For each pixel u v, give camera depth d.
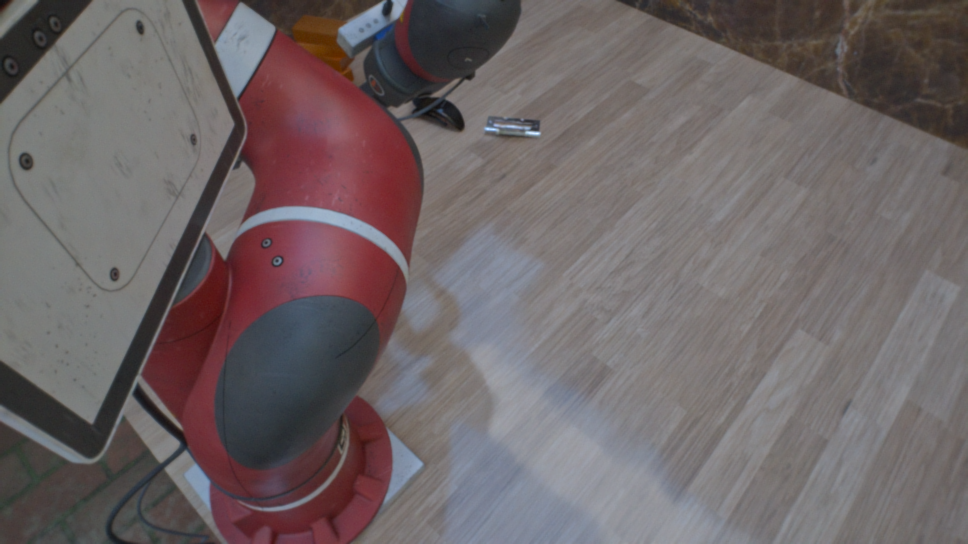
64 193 0.249
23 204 0.227
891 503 0.671
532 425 0.724
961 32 0.953
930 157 1.036
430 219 0.933
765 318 0.824
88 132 0.262
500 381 0.761
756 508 0.666
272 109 0.438
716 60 1.214
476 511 0.661
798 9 1.102
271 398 0.366
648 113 1.104
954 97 1.014
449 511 0.661
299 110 0.444
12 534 1.317
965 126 1.029
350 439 0.615
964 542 0.645
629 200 0.963
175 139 0.332
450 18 0.469
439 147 1.039
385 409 0.735
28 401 0.233
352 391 0.401
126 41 0.285
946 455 0.706
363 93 0.488
